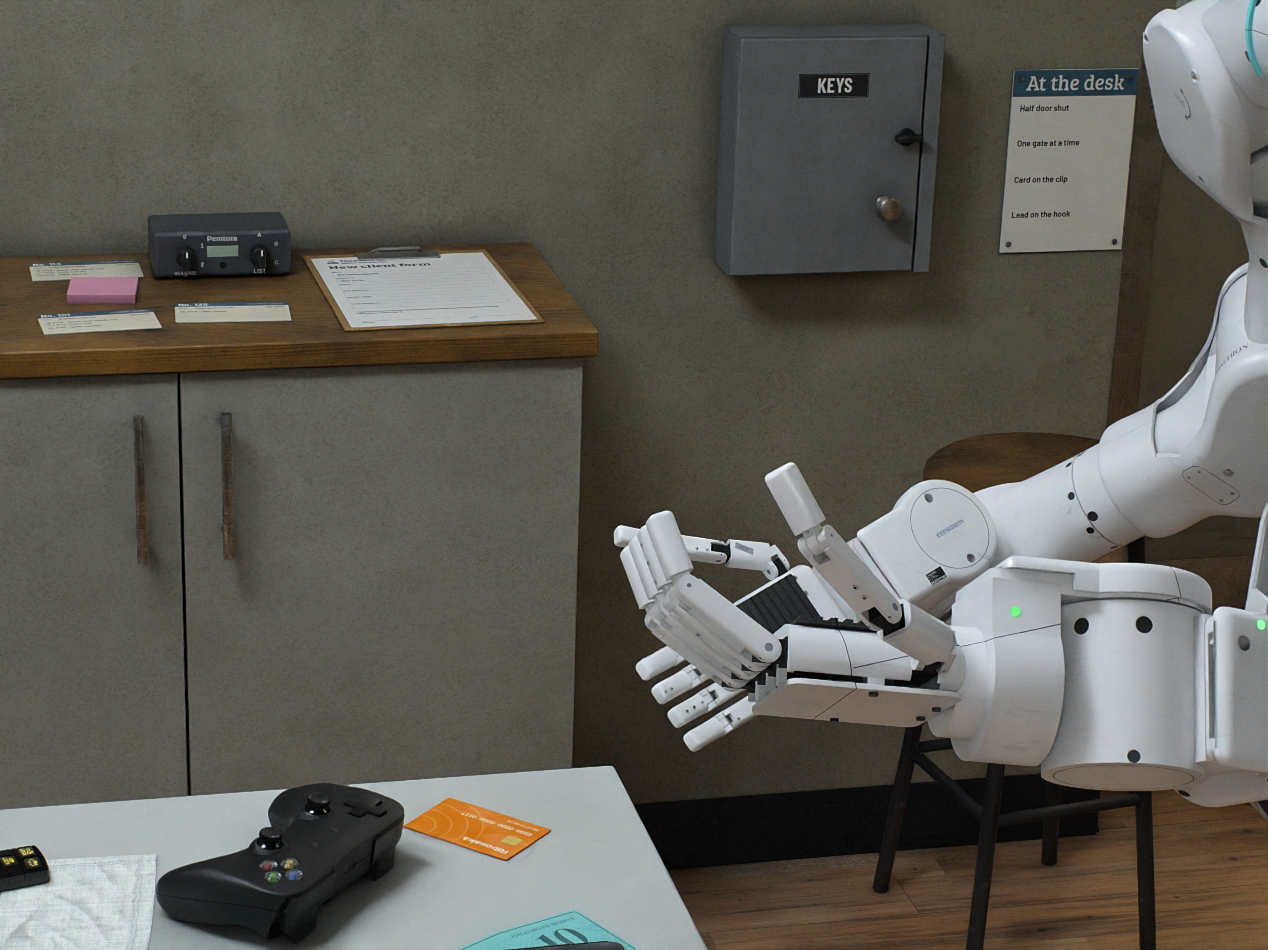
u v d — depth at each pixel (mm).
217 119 3231
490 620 3106
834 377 3529
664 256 3419
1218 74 1647
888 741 3732
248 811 1859
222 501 2942
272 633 3050
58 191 3217
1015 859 3773
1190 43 1654
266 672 3064
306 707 3090
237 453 2969
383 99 3269
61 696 3017
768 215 3344
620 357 3451
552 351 3001
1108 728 1231
